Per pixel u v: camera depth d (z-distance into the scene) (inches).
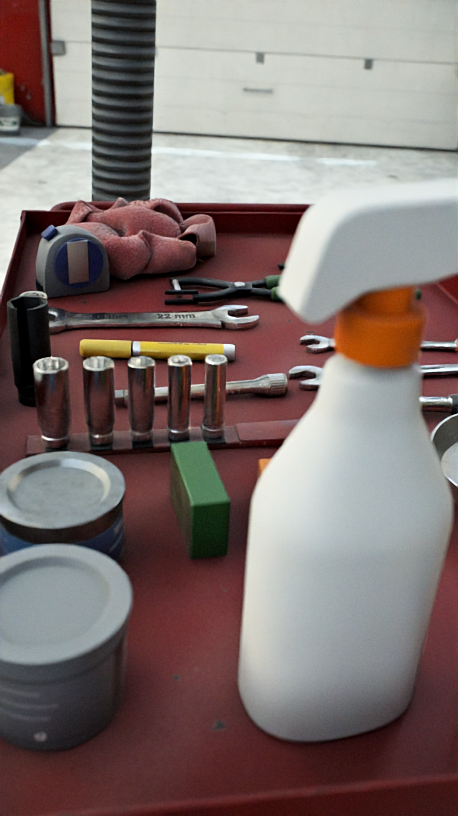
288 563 12.76
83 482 18.72
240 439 23.51
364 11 220.72
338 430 12.20
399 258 11.00
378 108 232.82
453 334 31.84
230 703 15.48
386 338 11.42
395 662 14.20
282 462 12.97
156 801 13.60
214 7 222.81
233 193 182.77
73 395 25.96
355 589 12.92
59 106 238.74
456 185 11.29
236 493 21.60
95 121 44.96
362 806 12.93
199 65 230.46
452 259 11.25
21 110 242.24
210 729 14.93
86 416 22.50
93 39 43.17
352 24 222.51
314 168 209.39
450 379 28.30
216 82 232.40
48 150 213.09
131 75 43.22
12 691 13.49
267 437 23.64
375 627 13.51
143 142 45.45
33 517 17.22
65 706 13.76
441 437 22.58
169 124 239.09
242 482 22.07
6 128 225.54
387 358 11.59
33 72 236.65
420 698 15.80
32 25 230.38
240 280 36.09
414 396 12.26
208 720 15.11
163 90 234.49
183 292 32.98
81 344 28.12
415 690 15.97
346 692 14.16
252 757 14.45
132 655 16.42
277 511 12.72
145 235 35.53
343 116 234.53
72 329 30.51
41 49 233.38
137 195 46.63
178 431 23.15
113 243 34.04
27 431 23.88
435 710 15.56
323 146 235.63
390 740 14.91
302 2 220.69
